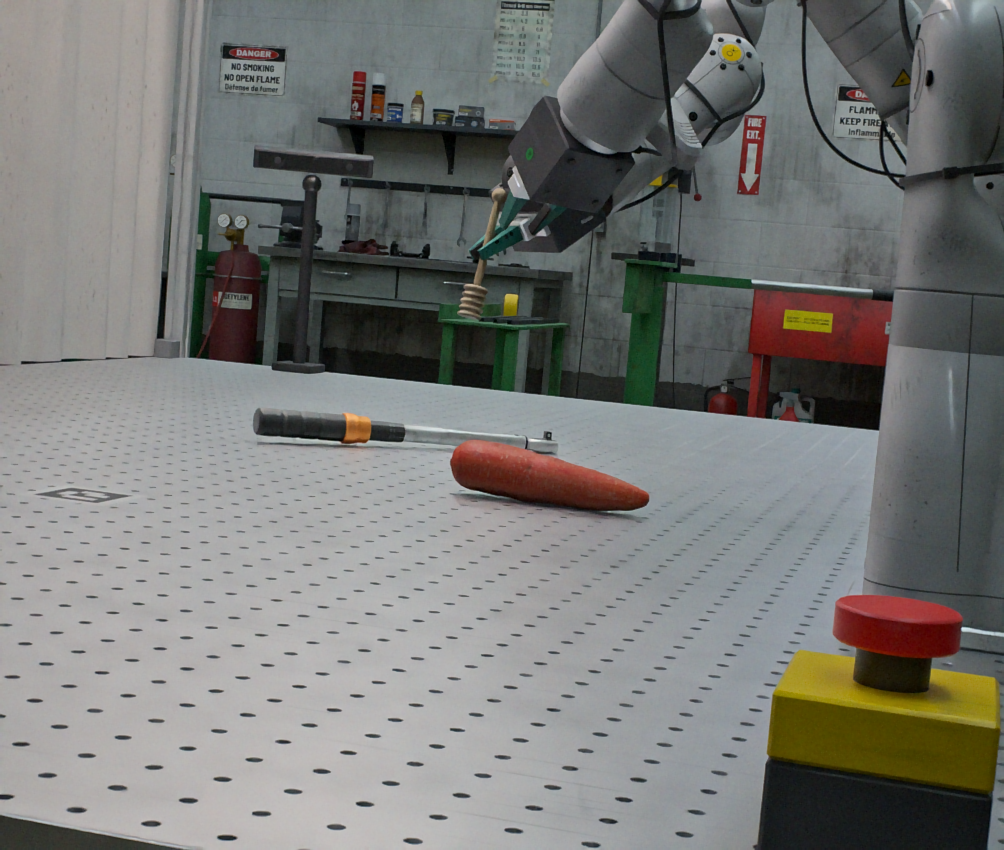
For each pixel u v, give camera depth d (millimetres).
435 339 8275
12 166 2145
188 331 2562
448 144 8111
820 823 529
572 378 8118
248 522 1098
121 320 2446
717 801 592
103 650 731
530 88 8069
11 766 565
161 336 6093
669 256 4962
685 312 7959
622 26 1223
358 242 7656
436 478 1400
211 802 545
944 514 895
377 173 8289
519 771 607
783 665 814
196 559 956
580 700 714
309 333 8437
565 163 1280
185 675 700
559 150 1277
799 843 531
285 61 8365
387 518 1164
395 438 1595
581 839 540
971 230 878
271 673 715
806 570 1098
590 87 1248
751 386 7331
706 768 631
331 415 1570
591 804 576
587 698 719
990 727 513
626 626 873
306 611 843
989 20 875
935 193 886
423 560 1014
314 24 8316
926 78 891
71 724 618
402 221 8275
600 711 699
